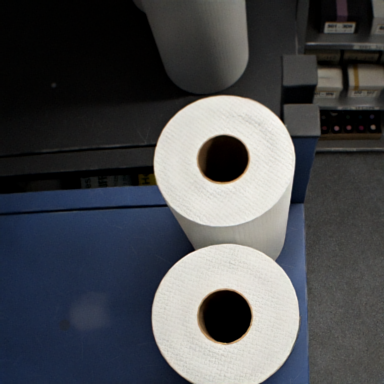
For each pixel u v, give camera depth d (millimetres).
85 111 637
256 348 383
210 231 406
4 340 612
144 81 639
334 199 2279
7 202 629
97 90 639
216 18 493
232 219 391
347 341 2221
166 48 550
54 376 607
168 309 385
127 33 646
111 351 608
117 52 644
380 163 2291
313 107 440
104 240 621
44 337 611
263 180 394
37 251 621
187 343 384
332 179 2287
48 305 615
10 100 641
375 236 2261
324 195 2281
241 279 387
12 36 650
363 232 2263
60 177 651
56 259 620
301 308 609
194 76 591
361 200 2276
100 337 610
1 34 651
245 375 380
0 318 614
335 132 2136
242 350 382
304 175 533
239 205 392
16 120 638
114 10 650
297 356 604
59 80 642
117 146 633
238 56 589
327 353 2218
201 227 400
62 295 615
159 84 638
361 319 2229
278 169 394
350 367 2211
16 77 644
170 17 482
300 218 619
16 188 735
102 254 619
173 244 619
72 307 614
